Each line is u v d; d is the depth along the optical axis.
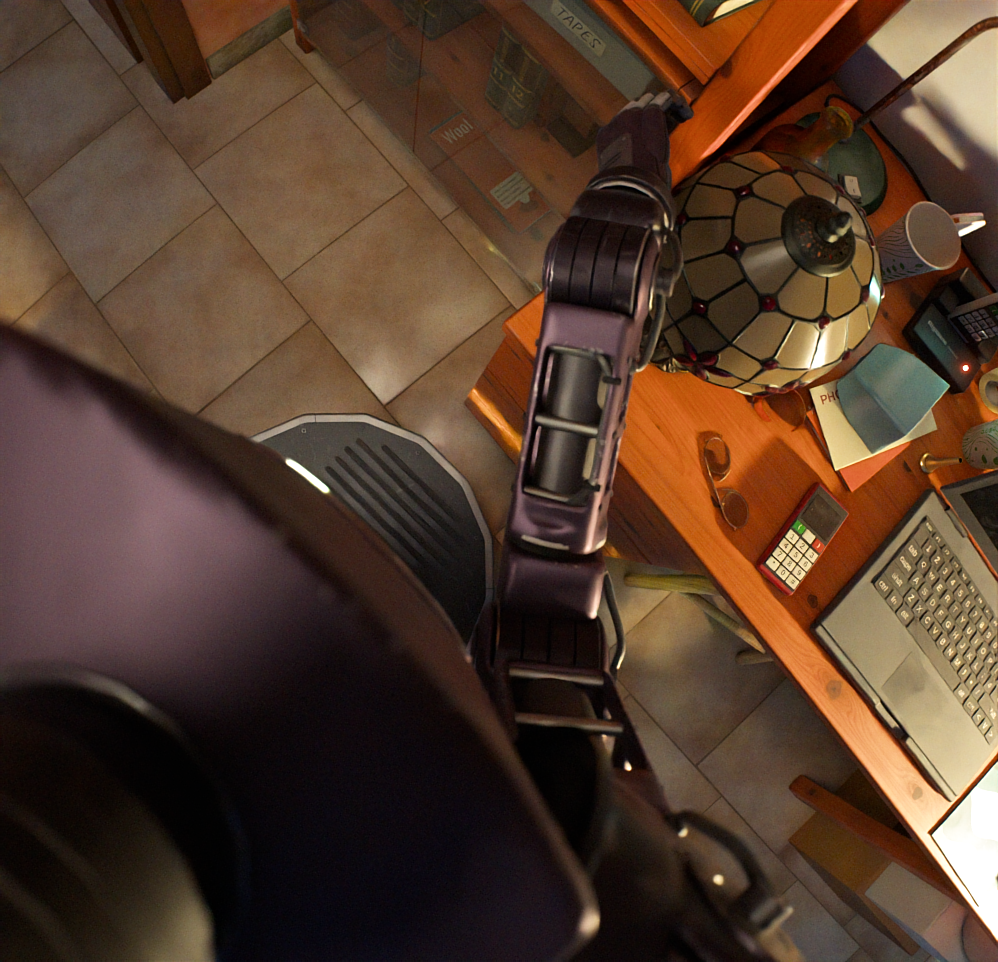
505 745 0.149
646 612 1.555
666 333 0.594
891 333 0.857
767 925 0.196
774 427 0.821
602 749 0.198
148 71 1.430
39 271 1.372
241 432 1.436
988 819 0.851
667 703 1.553
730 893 0.208
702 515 0.801
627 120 0.529
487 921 0.127
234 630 0.123
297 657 0.124
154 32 1.187
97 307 1.394
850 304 0.525
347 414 1.233
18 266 1.363
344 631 0.126
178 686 0.120
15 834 0.067
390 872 0.124
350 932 0.122
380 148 1.511
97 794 0.088
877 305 0.564
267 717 0.123
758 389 0.598
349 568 0.149
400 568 0.270
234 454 0.159
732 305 0.527
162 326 1.417
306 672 0.124
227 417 1.432
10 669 0.113
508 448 1.392
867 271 0.529
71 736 0.099
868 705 0.826
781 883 1.579
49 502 0.118
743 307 0.524
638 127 0.523
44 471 0.118
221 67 1.432
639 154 0.511
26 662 0.115
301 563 0.126
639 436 0.794
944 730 0.824
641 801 0.274
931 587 0.828
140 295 1.411
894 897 1.223
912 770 0.834
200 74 1.393
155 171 1.426
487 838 0.128
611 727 0.379
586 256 0.442
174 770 0.116
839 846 1.441
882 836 1.239
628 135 0.522
